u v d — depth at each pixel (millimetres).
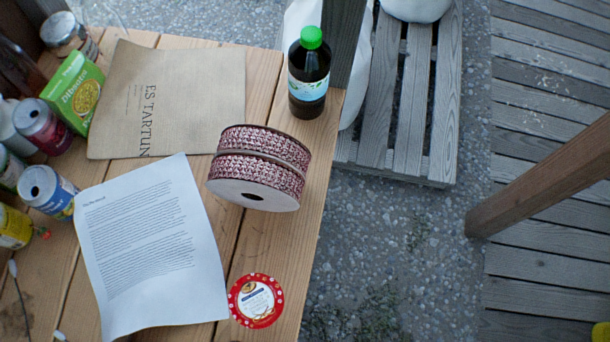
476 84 1749
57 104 590
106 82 669
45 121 603
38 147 642
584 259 1499
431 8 1573
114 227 648
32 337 583
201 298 611
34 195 606
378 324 1405
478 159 1625
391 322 1408
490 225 1343
